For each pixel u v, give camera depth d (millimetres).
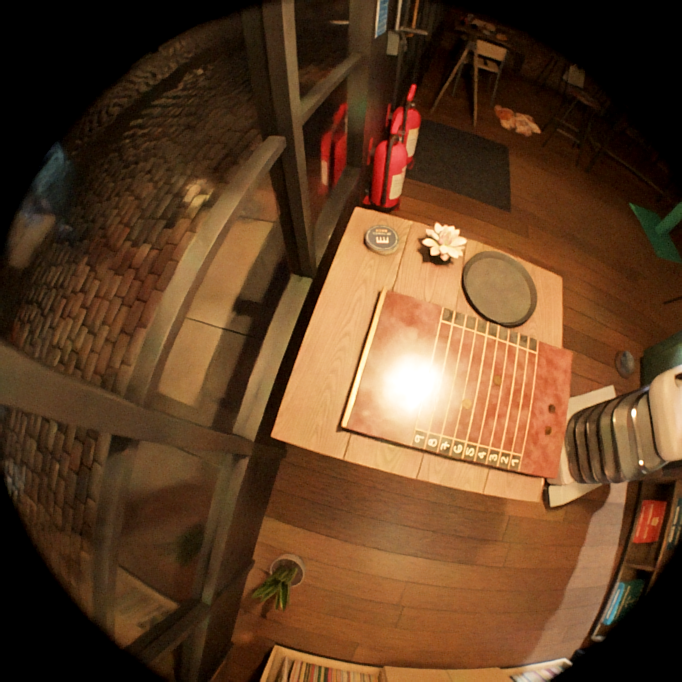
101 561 300
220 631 930
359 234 930
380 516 1402
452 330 832
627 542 1300
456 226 1322
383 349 810
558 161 2225
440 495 1436
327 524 1383
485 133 2237
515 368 810
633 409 897
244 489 965
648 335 1744
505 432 761
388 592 1289
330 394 795
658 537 1184
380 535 1375
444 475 748
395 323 831
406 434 754
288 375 1179
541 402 786
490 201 1955
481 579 1307
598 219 2034
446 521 1399
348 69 642
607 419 1017
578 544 1344
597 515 1390
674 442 700
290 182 650
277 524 1371
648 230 2087
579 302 1770
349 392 798
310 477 1443
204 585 759
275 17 261
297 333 1136
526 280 904
